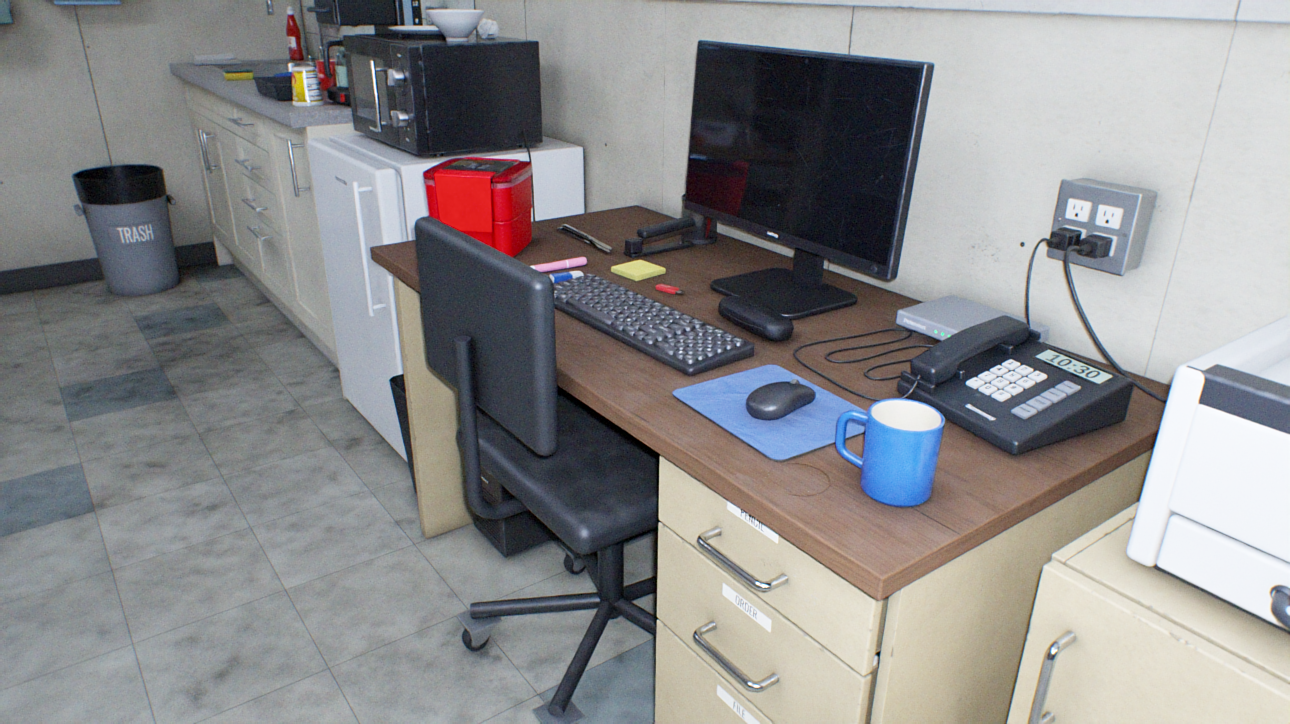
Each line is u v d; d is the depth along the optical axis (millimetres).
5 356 3176
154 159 3950
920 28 1488
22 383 2970
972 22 1410
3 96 3562
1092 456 1086
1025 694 976
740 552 1093
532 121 2340
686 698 1288
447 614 1922
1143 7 1191
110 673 1748
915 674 995
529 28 2506
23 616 1899
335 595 1976
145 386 2961
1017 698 987
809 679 1040
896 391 1251
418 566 2077
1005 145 1413
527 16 2499
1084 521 1137
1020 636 1138
